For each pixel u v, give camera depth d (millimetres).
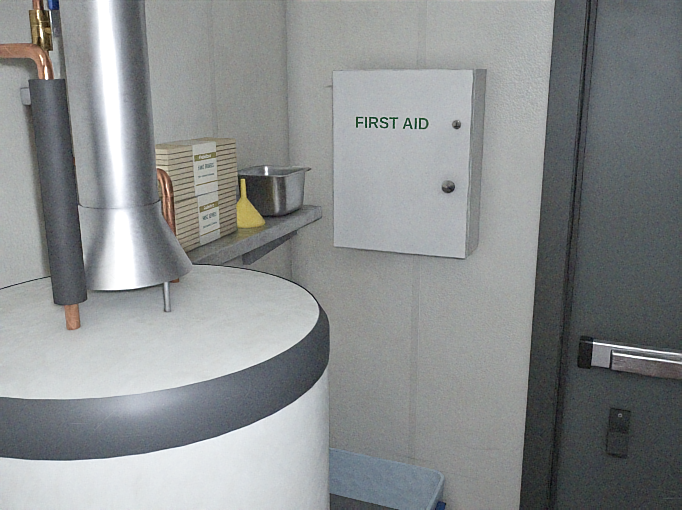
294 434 820
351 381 2149
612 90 1742
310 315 913
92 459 691
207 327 842
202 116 1618
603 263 1849
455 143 1699
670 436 1891
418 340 2029
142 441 695
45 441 682
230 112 1727
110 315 861
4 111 1111
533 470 1976
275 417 785
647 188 1765
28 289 1013
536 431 1944
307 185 2046
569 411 1982
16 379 722
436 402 2055
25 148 1156
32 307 909
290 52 1967
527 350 1911
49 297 948
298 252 2112
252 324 863
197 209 1384
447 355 2005
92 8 782
